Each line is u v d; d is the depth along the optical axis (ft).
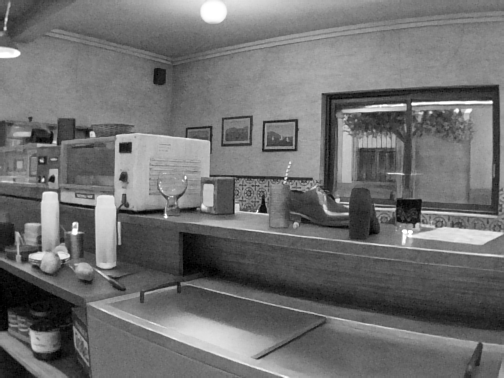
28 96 14.949
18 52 9.572
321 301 3.930
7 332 5.528
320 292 4.237
